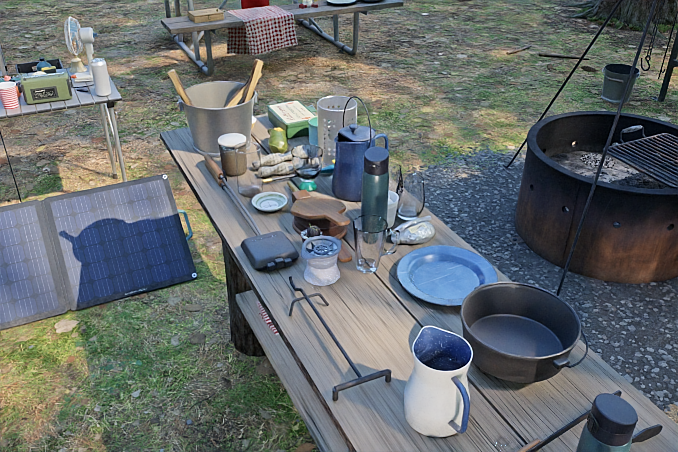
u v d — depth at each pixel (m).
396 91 4.697
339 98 2.020
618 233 2.691
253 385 2.297
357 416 1.184
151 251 2.789
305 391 1.836
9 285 2.584
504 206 3.345
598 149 3.340
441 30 5.997
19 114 2.751
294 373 1.895
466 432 1.155
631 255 2.731
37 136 4.021
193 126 2.021
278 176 1.954
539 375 1.190
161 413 2.188
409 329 1.383
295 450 2.064
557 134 3.246
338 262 1.585
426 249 1.598
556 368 1.159
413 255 1.577
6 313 2.548
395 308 1.440
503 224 3.193
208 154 1.975
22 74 3.120
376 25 6.124
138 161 3.747
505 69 5.109
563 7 6.727
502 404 1.209
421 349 1.151
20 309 2.567
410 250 1.630
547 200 2.839
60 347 2.455
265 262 1.540
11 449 2.066
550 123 3.172
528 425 1.168
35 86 2.794
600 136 3.302
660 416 1.188
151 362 2.389
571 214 2.759
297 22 6.195
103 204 2.797
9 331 2.528
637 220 2.642
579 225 2.583
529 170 2.946
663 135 2.904
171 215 2.866
